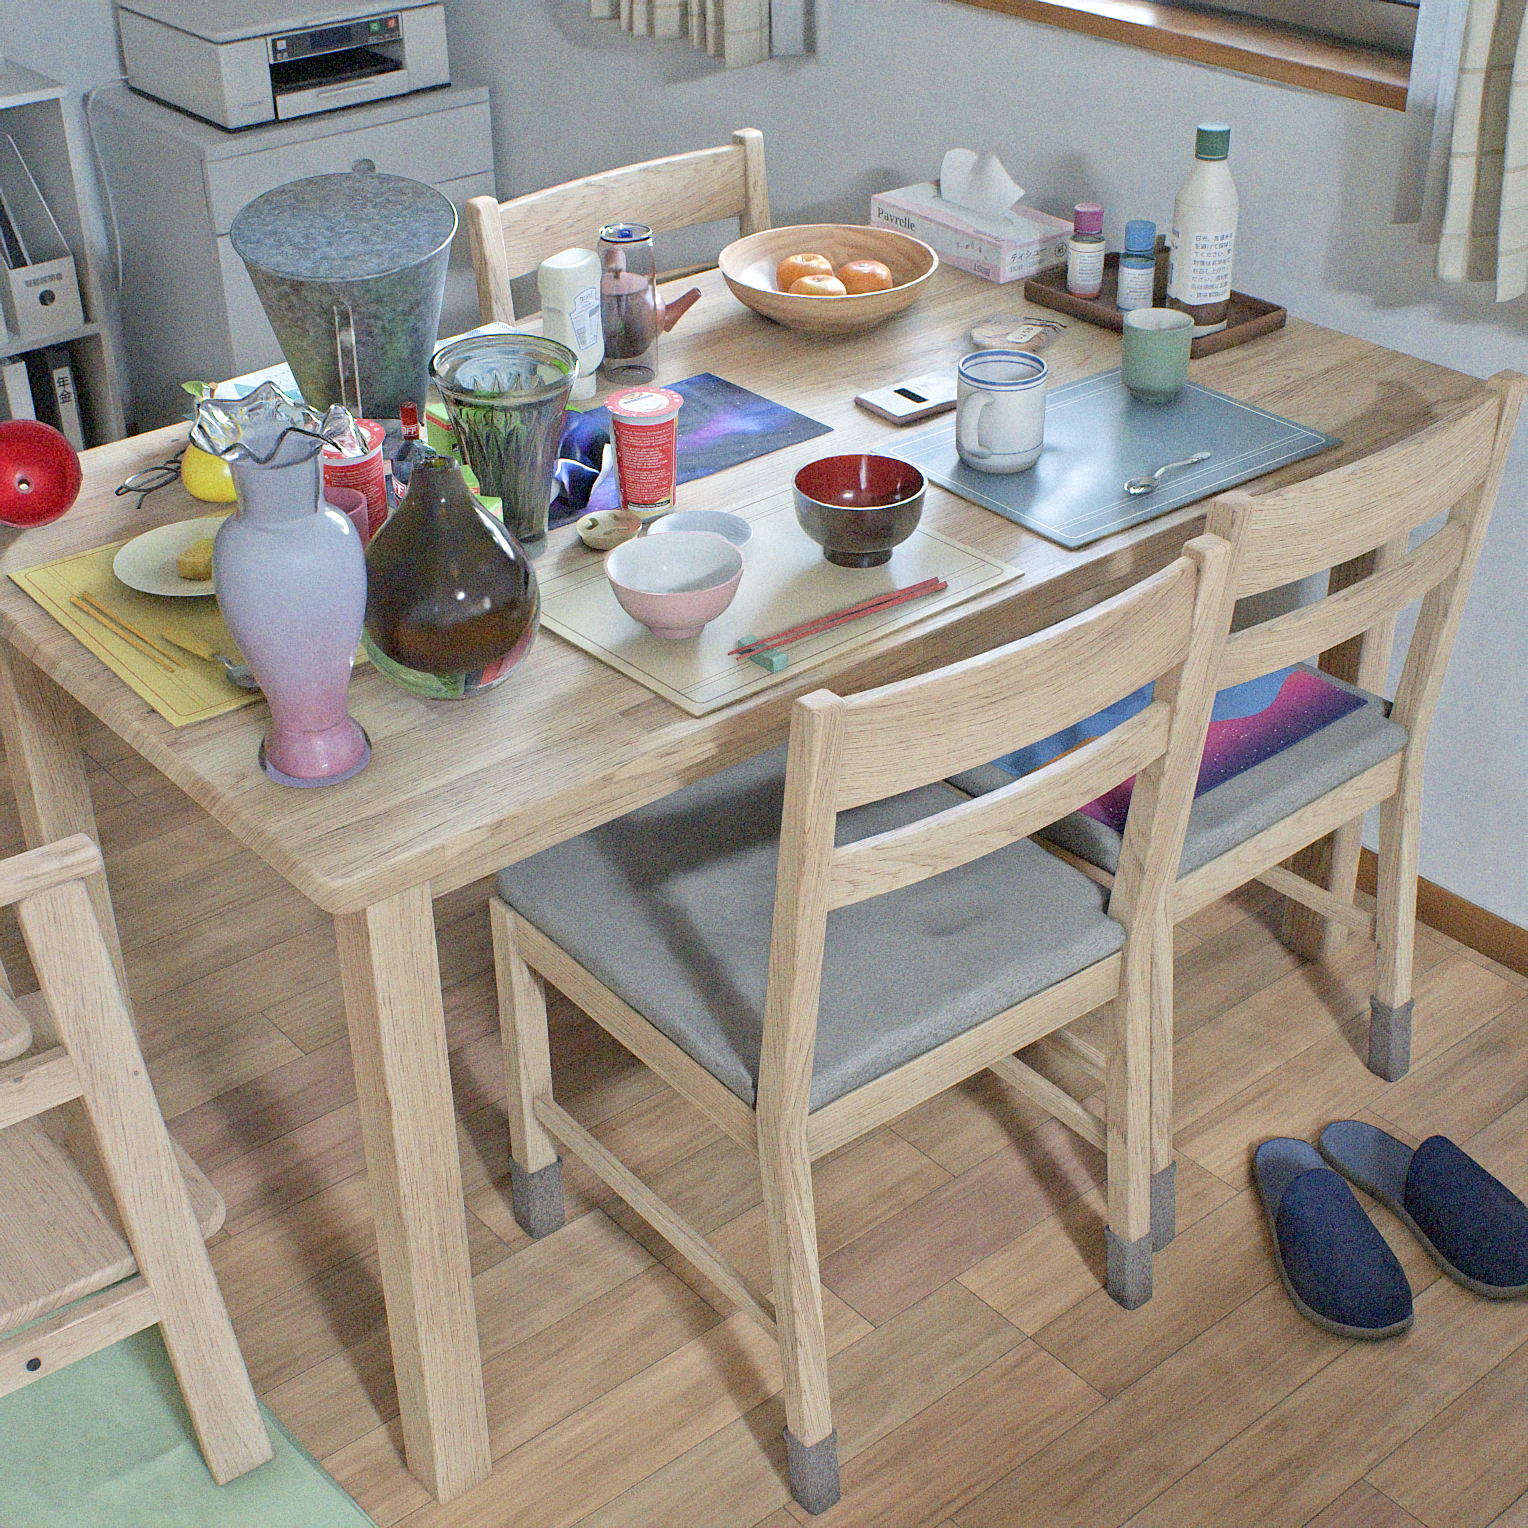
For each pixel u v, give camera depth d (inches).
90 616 75.55
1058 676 67.21
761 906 80.04
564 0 137.11
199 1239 74.42
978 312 99.63
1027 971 76.84
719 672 71.77
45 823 88.48
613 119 137.42
